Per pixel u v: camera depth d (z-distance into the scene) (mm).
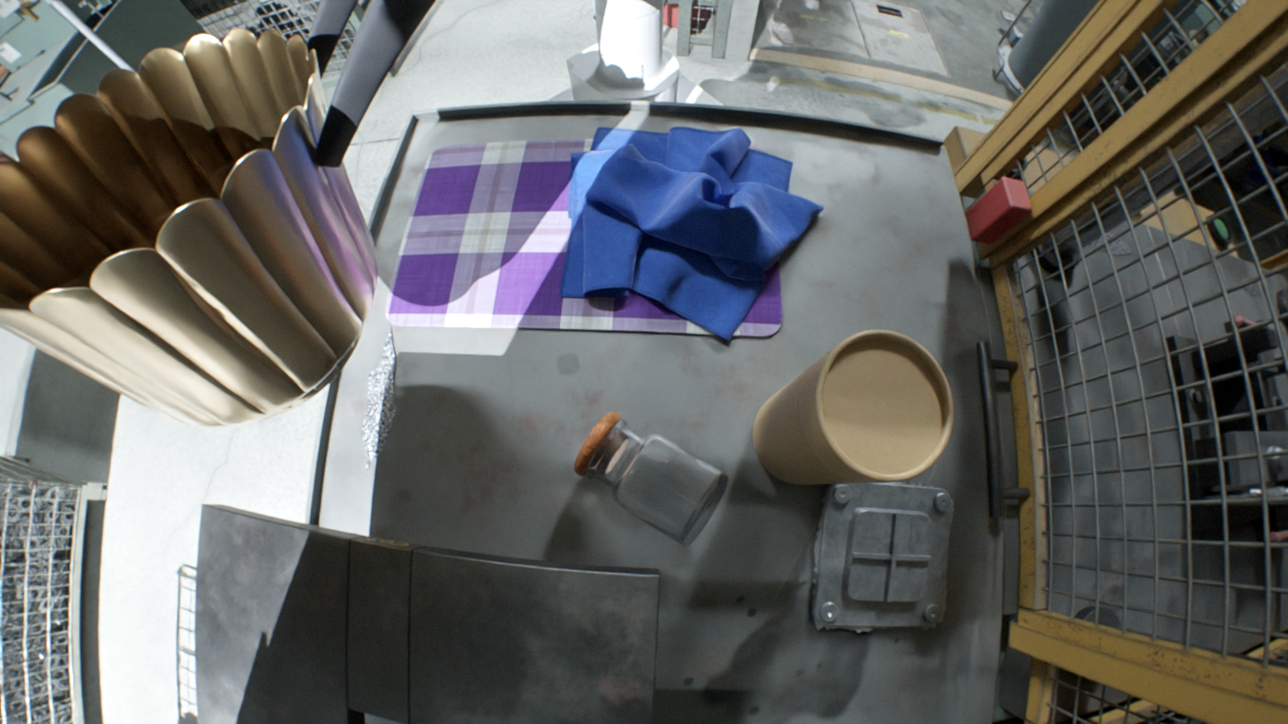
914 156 431
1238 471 272
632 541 335
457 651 191
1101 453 348
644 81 489
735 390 364
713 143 419
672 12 1553
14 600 689
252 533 202
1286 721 82
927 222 408
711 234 359
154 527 1101
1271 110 143
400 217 408
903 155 430
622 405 361
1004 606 315
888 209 411
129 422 1196
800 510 340
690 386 365
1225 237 490
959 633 311
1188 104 160
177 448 1178
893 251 399
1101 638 216
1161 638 225
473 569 202
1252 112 155
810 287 388
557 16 1663
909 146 434
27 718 607
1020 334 349
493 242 396
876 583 312
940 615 309
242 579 195
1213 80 139
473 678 188
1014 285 361
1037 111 328
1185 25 1795
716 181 360
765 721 297
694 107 430
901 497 334
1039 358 372
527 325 375
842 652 311
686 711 300
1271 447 272
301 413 1218
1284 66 121
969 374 368
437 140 433
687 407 361
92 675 923
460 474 346
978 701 294
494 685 188
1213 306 395
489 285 385
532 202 407
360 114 159
